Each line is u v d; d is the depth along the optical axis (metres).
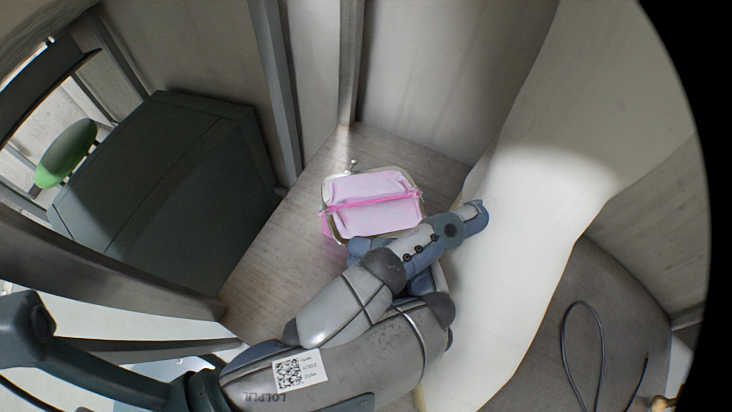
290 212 0.246
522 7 0.088
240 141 0.384
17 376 0.608
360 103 0.279
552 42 0.057
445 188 0.237
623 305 0.134
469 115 0.205
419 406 0.143
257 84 0.342
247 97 0.383
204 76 0.382
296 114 0.361
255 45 0.273
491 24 0.118
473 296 0.123
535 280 0.103
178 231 0.350
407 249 0.086
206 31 0.280
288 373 0.072
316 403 0.069
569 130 0.064
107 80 0.594
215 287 0.537
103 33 0.321
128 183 0.331
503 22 0.109
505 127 0.117
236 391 0.073
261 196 0.542
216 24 0.262
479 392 0.108
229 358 0.620
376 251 0.089
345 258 0.217
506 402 0.139
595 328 0.139
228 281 0.221
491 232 0.120
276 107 0.310
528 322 0.105
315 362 0.072
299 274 0.216
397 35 0.178
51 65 0.282
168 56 0.369
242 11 0.228
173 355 0.330
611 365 0.113
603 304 0.146
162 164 0.336
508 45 0.122
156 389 0.069
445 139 0.250
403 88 0.227
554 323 0.157
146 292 0.108
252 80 0.339
